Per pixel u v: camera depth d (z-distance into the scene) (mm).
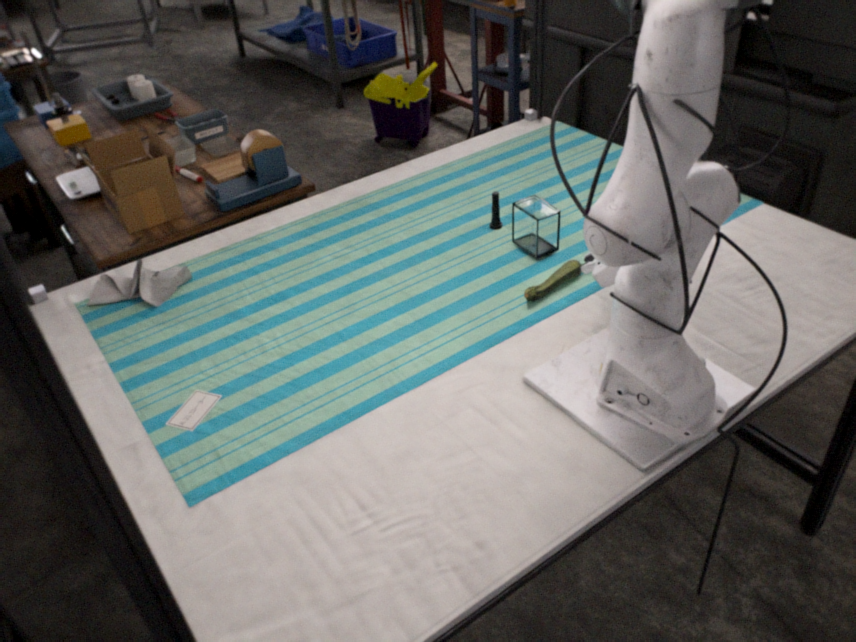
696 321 1415
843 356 2566
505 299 1513
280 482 1162
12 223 3699
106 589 2017
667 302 1098
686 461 1200
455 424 1238
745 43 2639
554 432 1208
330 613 974
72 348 1482
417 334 1440
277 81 5323
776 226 1670
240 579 1025
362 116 4667
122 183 1824
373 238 1748
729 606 1853
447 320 1469
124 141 1998
